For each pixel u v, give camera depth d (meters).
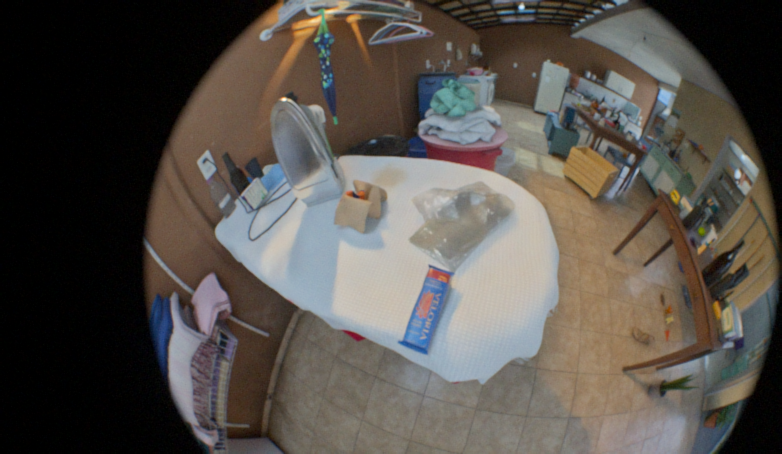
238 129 0.297
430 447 0.734
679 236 0.676
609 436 0.682
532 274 0.288
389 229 0.335
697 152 1.021
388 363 0.981
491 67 3.350
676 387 0.554
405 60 1.186
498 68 3.333
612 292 1.265
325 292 0.262
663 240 1.673
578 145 2.832
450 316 0.250
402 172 0.432
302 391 0.794
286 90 0.434
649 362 0.711
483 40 2.665
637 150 1.531
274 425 0.577
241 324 0.551
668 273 1.392
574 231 1.578
